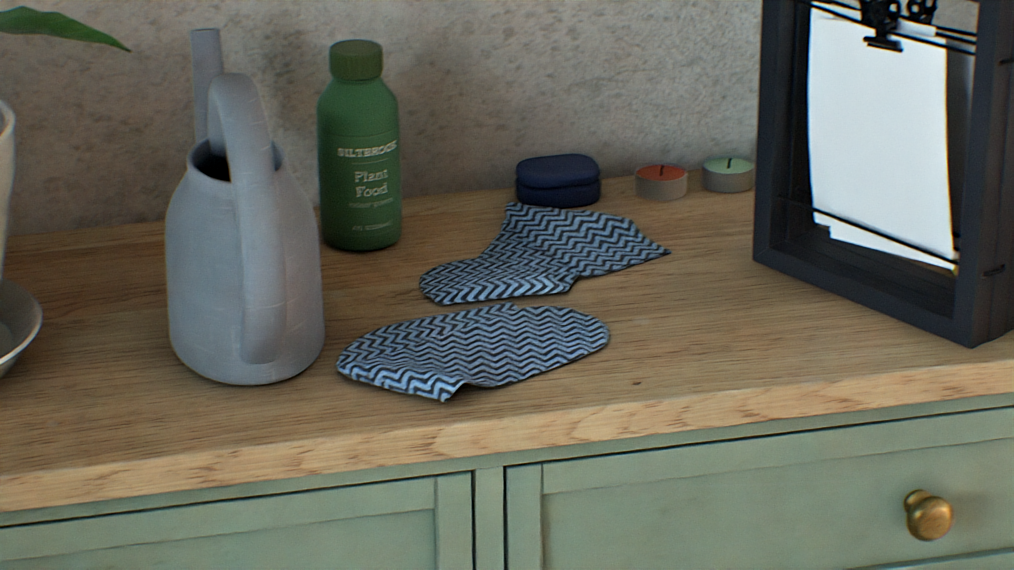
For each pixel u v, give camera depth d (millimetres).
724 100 1845
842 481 1591
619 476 1542
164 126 1752
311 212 1540
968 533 1632
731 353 1564
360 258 1699
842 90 1595
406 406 1501
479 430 1487
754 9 1820
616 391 1518
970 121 1512
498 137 1815
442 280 1658
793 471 1579
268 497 1491
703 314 1616
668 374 1538
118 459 1443
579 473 1535
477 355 1553
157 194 1772
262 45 1744
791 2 1611
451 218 1761
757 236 1680
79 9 1703
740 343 1577
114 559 1492
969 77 1558
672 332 1592
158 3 1714
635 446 1536
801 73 1639
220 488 1480
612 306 1627
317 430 1474
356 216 1694
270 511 1495
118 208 1770
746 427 1549
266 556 1516
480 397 1511
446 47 1777
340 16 1749
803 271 1657
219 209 1497
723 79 1838
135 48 1724
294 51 1751
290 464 1466
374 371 1520
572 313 1612
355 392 1518
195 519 1485
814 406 1535
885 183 1594
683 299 1636
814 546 1607
